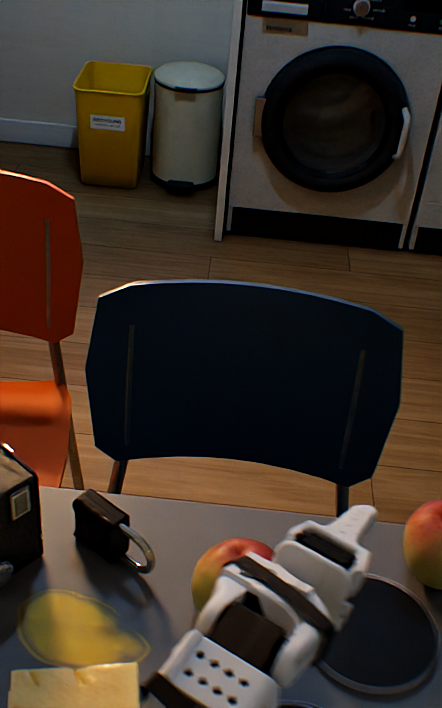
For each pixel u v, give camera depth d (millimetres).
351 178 2660
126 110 2892
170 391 1131
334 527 513
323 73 2481
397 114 2524
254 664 402
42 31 3084
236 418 1153
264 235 2883
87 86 3091
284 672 403
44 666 708
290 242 2857
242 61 2510
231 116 2567
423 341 2446
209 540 831
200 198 3069
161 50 3094
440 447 2083
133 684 677
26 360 2232
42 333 1373
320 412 1128
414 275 2745
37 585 773
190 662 400
